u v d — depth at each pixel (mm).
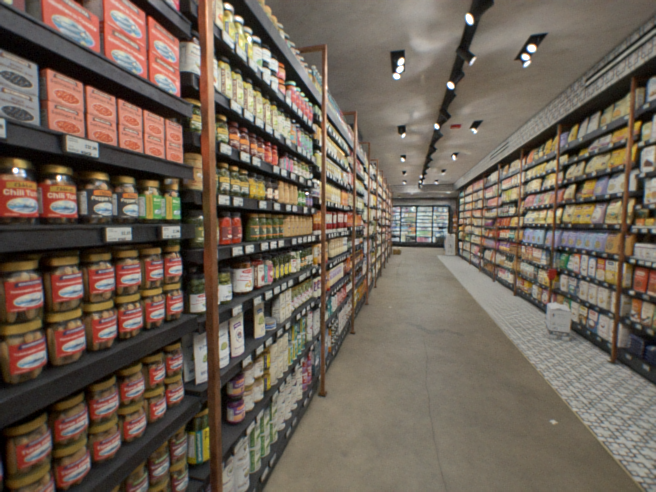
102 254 669
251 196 1321
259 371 1416
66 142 563
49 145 546
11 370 524
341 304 3157
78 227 595
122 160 688
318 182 2283
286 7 2195
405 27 2413
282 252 1681
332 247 2755
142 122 765
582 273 3417
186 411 912
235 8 1241
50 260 583
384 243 9244
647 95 2546
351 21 2345
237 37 1182
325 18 2312
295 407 1896
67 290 598
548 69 3051
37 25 523
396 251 12106
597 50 2704
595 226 3186
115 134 688
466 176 9382
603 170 3074
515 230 5650
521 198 5290
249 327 1571
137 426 765
